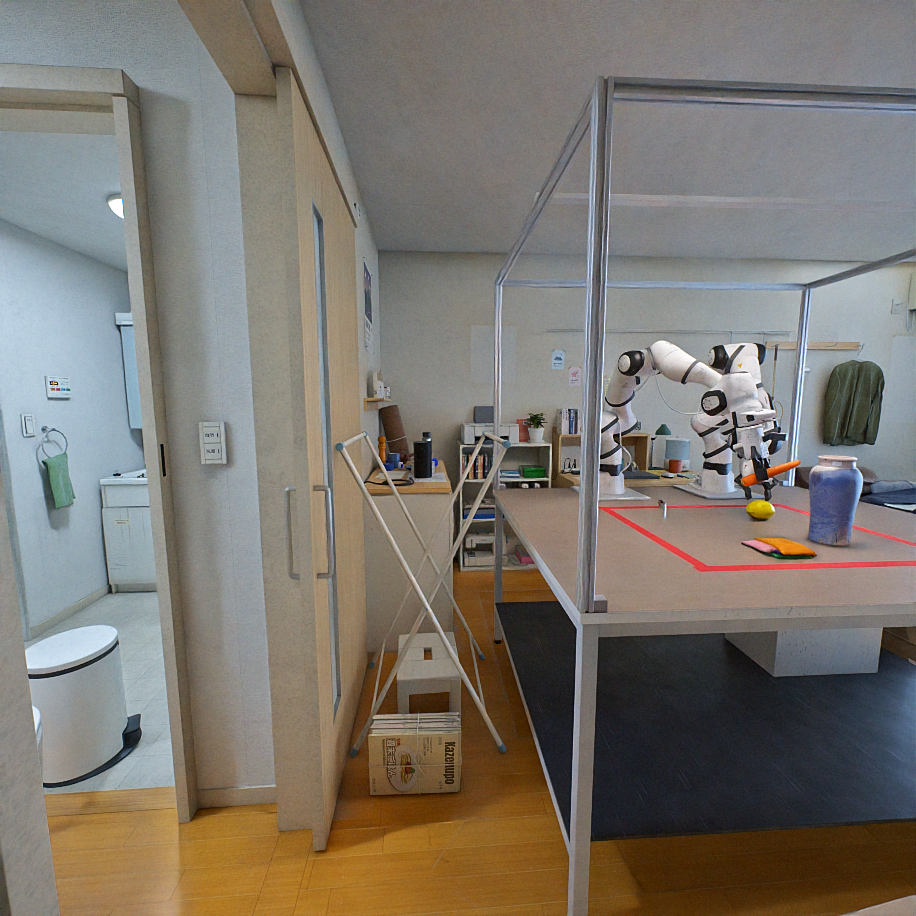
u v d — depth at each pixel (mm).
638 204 1272
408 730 1364
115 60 1080
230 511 1235
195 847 1213
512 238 2959
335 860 1178
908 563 1162
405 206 2473
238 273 1161
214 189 1132
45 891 320
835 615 926
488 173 2121
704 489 2067
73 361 2592
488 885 1116
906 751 1258
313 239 1137
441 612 2163
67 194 1914
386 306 3230
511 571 3196
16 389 2229
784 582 1042
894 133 1814
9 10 1051
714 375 1573
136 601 2727
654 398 3468
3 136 1498
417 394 3326
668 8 1236
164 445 1181
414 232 2850
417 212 2552
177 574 1236
